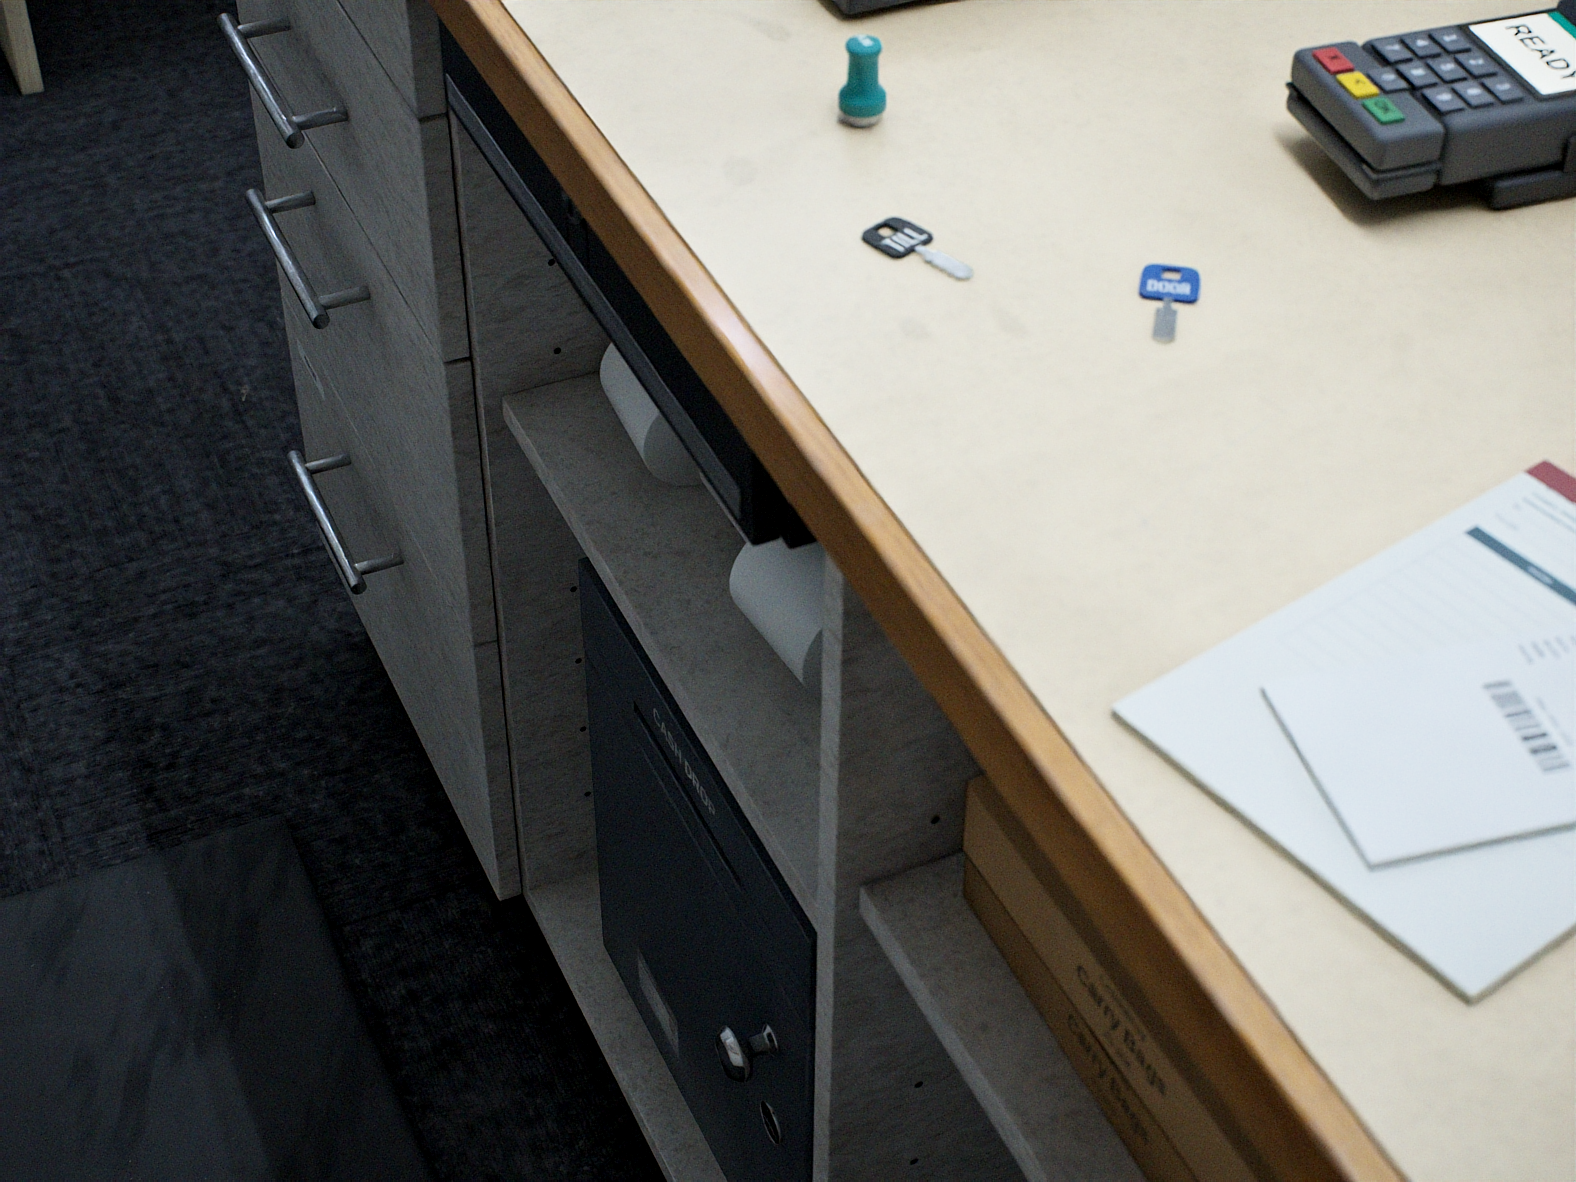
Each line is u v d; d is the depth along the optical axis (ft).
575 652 5.527
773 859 4.126
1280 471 2.921
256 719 6.935
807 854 4.063
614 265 3.726
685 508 4.735
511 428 4.997
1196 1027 2.375
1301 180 3.406
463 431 5.066
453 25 3.895
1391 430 2.982
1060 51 3.672
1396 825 2.451
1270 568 2.788
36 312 8.417
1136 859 2.454
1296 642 2.673
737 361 3.087
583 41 3.685
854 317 3.152
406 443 5.500
